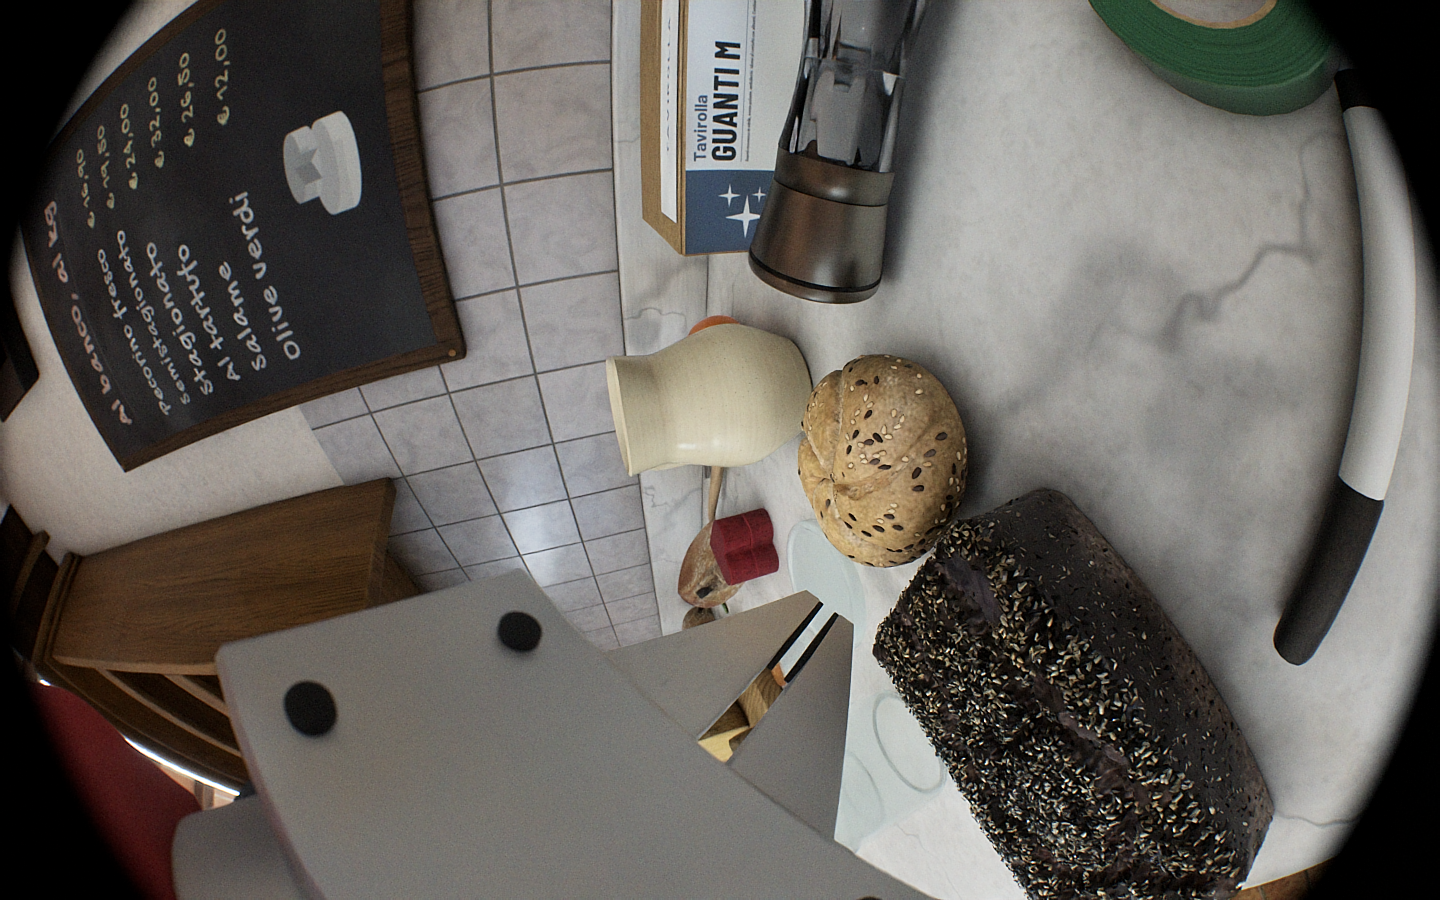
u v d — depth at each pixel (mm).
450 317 368
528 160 316
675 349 277
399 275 320
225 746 352
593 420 529
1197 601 76
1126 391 98
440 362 392
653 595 846
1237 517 64
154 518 298
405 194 278
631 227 381
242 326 260
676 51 177
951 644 129
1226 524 68
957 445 153
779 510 393
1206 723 57
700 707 82
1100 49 62
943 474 152
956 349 167
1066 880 74
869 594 271
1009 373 143
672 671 88
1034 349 130
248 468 363
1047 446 132
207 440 309
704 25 166
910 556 182
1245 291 53
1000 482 157
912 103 143
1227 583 66
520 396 470
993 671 110
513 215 344
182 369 235
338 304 306
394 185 268
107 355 150
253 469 368
